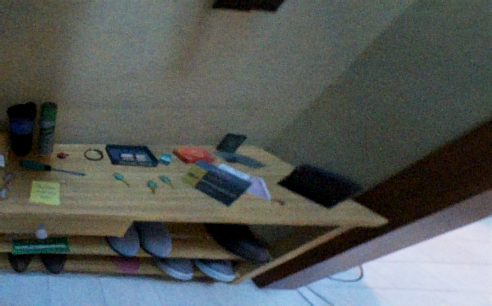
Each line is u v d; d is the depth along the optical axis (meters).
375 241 0.465
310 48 0.486
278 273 0.631
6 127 0.624
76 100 0.597
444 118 0.390
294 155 0.606
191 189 0.493
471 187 0.361
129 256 0.568
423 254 0.771
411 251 0.781
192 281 0.706
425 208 0.402
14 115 0.513
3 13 0.466
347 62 0.502
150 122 0.633
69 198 0.475
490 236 0.827
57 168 0.568
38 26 0.480
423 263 0.744
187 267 0.623
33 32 0.488
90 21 0.469
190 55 0.507
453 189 0.376
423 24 0.412
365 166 0.480
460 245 0.798
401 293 0.667
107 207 0.451
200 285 0.696
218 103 0.584
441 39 0.394
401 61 0.436
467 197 0.364
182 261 0.636
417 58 0.418
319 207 0.443
